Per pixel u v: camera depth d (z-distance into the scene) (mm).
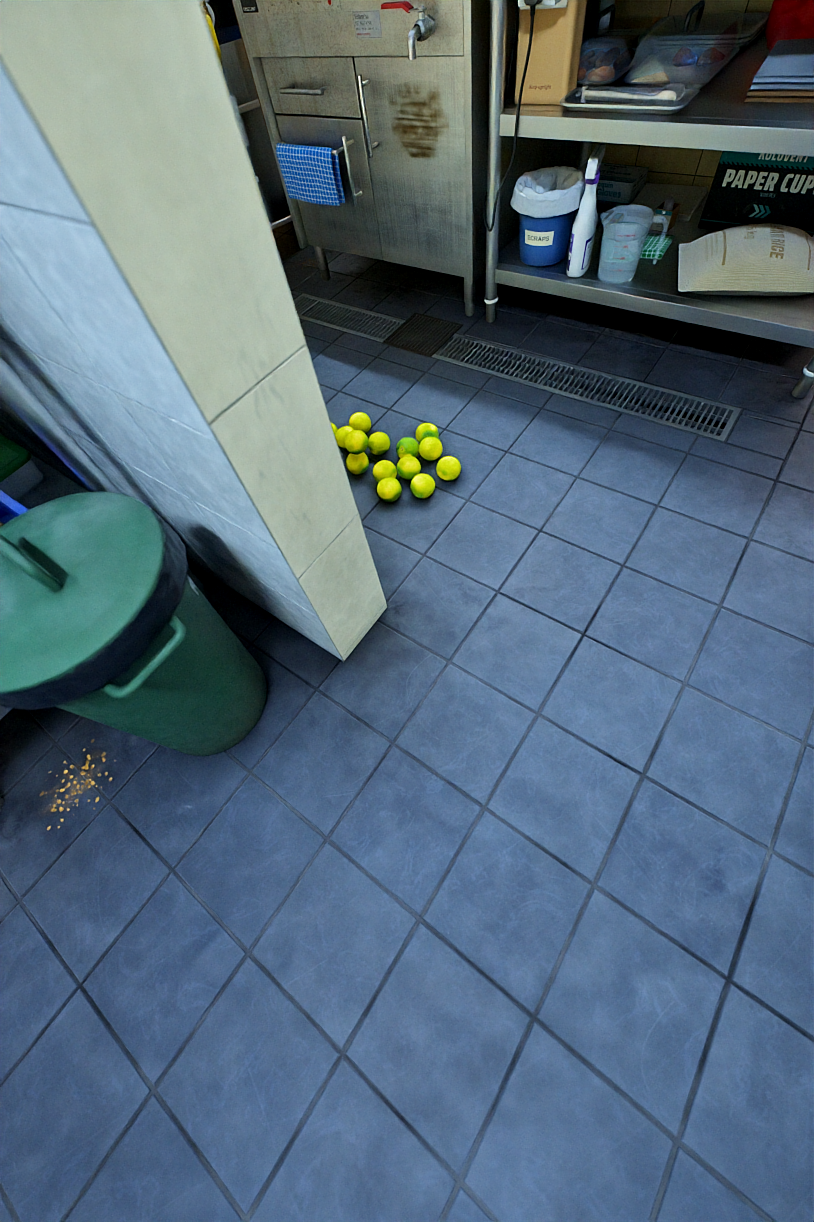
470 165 1276
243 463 568
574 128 1122
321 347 1682
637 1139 617
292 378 571
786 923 710
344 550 833
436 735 921
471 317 1660
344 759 919
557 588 1056
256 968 763
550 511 1171
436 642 1024
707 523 1096
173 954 788
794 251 1174
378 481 1263
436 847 821
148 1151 669
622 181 1540
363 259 1990
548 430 1319
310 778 909
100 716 690
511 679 960
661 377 1374
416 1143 640
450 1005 710
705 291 1245
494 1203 604
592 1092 644
